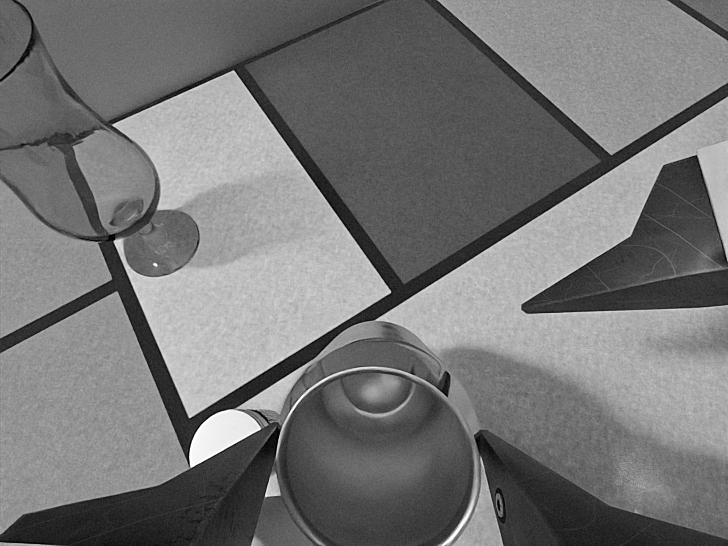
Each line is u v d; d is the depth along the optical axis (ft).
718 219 0.331
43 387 0.975
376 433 0.684
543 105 1.301
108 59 1.165
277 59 1.412
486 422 0.922
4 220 1.169
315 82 1.364
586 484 0.868
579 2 1.499
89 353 1.007
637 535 0.231
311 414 0.584
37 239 1.142
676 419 0.916
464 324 1.016
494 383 0.956
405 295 1.050
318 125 1.288
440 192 1.176
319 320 1.028
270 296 1.057
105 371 0.988
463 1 1.516
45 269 1.103
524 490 0.281
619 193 1.161
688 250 0.345
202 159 1.243
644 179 1.178
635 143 1.232
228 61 1.381
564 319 1.015
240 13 1.271
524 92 1.325
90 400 0.961
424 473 0.505
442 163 1.217
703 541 0.227
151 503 0.257
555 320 1.015
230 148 1.258
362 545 0.388
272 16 1.339
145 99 1.325
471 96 1.323
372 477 0.536
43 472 0.900
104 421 0.941
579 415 0.924
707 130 1.246
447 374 0.381
